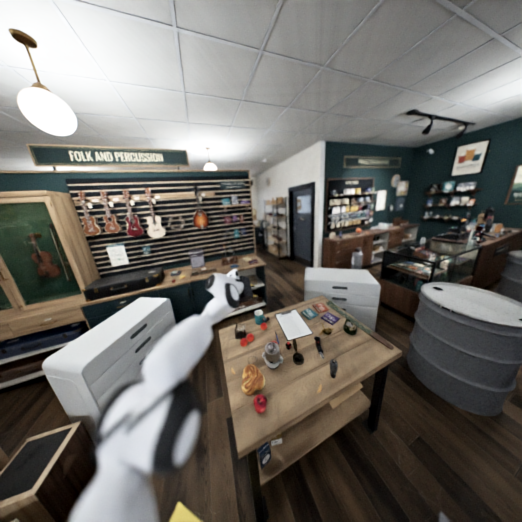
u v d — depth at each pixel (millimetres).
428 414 1340
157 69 1310
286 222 4947
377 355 1031
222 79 1468
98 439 300
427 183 4165
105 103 1655
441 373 1410
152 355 355
